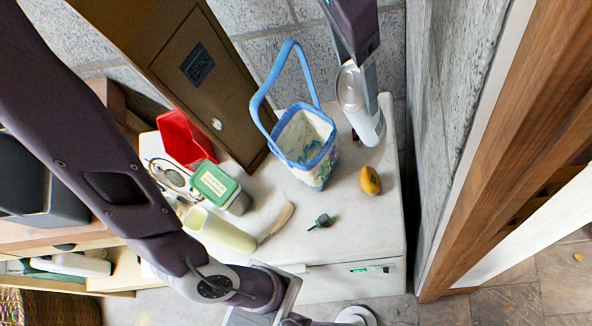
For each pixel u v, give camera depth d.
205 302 0.307
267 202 0.603
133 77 0.647
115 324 1.565
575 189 0.339
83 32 0.548
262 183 0.608
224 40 0.411
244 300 0.363
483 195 0.245
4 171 0.565
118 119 0.652
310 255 0.584
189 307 1.527
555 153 0.178
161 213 0.213
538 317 1.341
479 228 0.332
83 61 0.602
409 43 0.555
